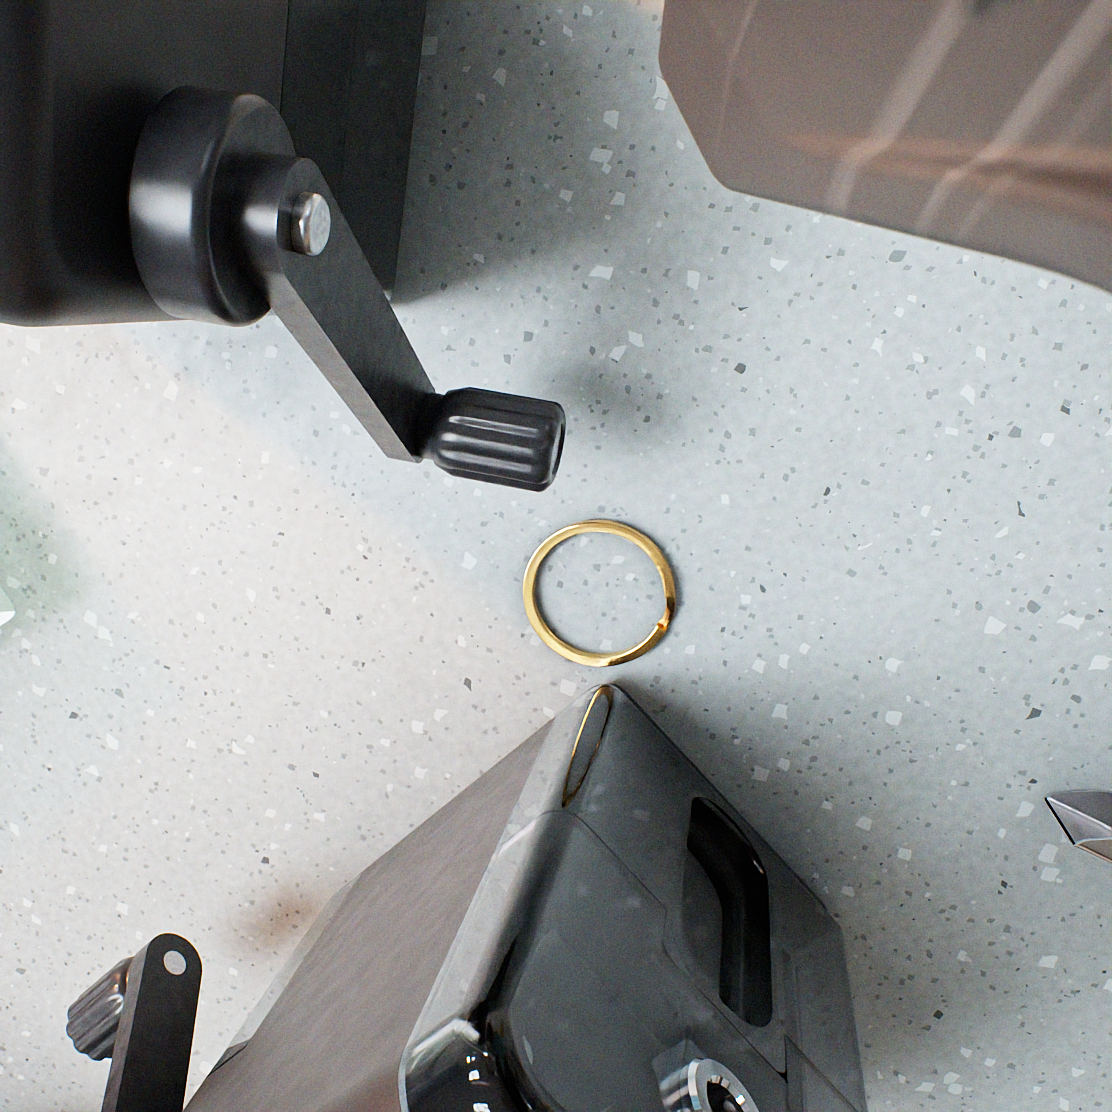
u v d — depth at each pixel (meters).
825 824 0.212
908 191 0.050
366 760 0.229
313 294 0.118
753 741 0.210
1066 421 0.184
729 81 0.066
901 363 0.187
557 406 0.166
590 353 0.198
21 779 0.249
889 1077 0.223
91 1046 0.210
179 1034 0.200
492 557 0.212
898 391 0.189
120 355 0.217
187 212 0.101
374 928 0.176
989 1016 0.215
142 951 0.208
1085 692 0.195
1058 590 0.192
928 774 0.205
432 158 0.195
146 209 0.102
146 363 0.216
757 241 0.187
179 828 0.243
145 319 0.120
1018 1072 0.217
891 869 0.211
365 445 0.211
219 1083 0.168
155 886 0.249
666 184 0.188
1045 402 0.184
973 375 0.186
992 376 0.185
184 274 0.105
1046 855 0.204
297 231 0.108
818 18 0.055
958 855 0.208
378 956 0.159
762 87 0.062
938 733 0.203
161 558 0.227
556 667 0.215
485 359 0.202
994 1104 0.219
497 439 0.163
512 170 0.193
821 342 0.189
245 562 0.223
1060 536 0.189
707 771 0.214
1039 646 0.195
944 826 0.207
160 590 0.229
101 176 0.102
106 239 0.105
